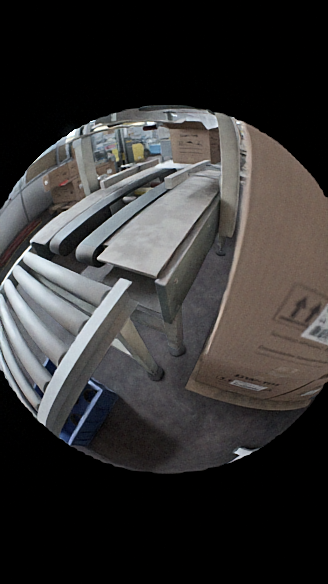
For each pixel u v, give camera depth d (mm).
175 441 541
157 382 756
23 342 265
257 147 50
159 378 759
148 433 579
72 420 560
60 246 476
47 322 1012
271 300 129
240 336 193
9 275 431
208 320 943
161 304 389
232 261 1212
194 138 812
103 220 617
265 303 135
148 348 873
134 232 440
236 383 388
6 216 1614
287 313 129
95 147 2636
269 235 91
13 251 1846
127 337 380
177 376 768
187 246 395
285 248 90
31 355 245
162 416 641
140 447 517
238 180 475
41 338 259
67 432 490
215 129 732
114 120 250
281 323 142
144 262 362
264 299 133
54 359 236
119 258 379
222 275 1136
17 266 446
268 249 98
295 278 101
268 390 351
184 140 855
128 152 2607
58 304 309
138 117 338
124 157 2541
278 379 264
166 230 431
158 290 351
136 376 780
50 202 2726
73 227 515
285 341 159
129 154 2665
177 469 371
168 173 901
